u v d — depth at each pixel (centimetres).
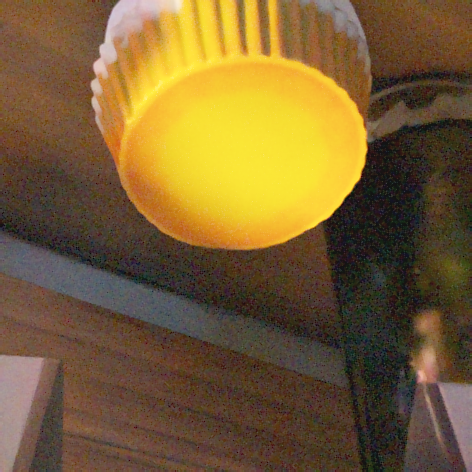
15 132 33.2
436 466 12.2
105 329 31.2
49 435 12.5
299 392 35.8
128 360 31.2
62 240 38.0
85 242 38.2
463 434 12.2
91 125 33.4
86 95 32.3
